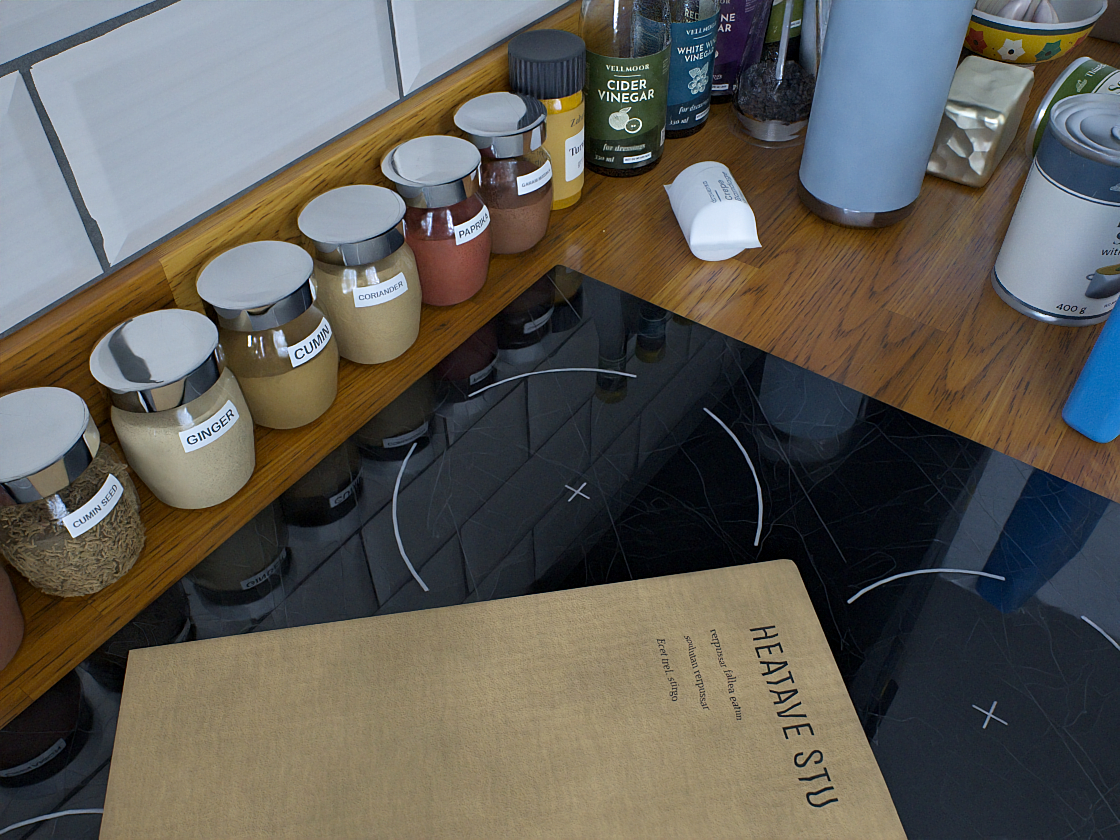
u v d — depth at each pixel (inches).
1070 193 20.63
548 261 24.57
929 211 25.98
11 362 16.45
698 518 18.50
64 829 14.44
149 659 16.31
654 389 21.00
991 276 23.85
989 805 14.56
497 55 23.99
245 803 14.57
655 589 17.21
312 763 15.00
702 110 28.32
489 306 23.33
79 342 17.40
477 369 21.51
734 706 15.61
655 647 16.39
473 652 16.36
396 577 17.62
